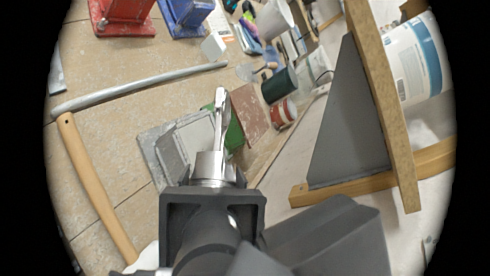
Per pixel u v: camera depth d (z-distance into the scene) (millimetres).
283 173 612
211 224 142
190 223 160
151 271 118
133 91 424
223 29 806
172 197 158
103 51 383
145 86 453
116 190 345
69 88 312
